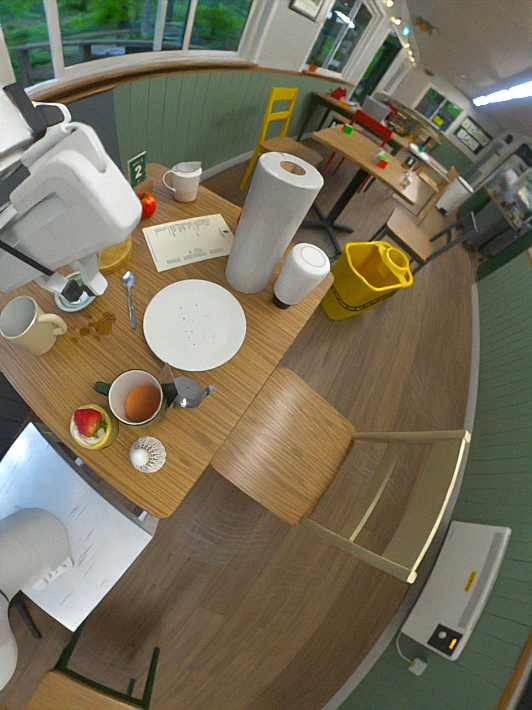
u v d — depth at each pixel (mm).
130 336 431
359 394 1441
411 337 1755
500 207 2446
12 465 368
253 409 761
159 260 492
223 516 1028
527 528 724
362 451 1332
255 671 739
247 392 465
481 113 2917
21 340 295
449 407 1680
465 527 1055
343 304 1373
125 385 356
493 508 1023
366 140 1254
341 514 1182
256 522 1058
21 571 197
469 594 709
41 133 88
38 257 141
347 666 836
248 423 743
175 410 417
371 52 1434
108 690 306
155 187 561
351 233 1914
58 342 383
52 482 393
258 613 894
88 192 103
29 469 382
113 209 119
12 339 281
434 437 530
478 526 978
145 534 423
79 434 314
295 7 523
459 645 508
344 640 914
